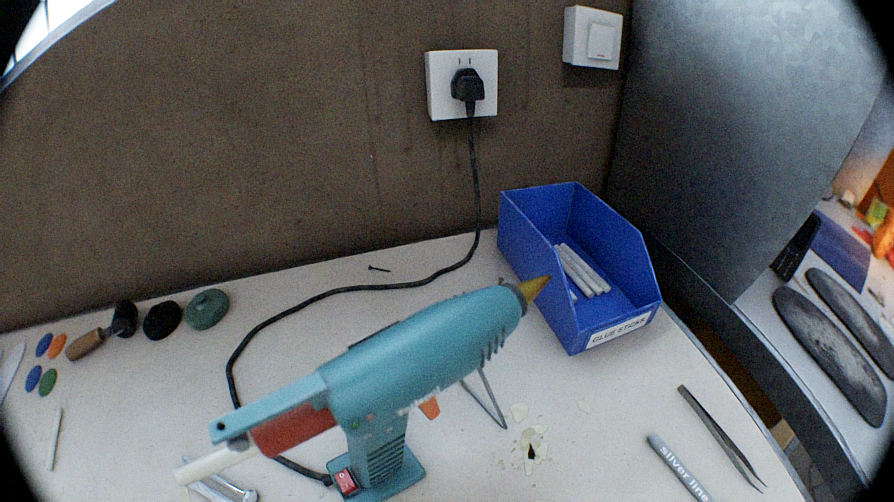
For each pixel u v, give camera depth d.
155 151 0.299
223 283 0.412
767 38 0.172
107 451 0.181
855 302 0.257
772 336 0.262
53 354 0.254
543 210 0.439
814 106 0.151
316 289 0.400
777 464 0.162
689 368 0.275
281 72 0.309
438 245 0.467
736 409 0.224
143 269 0.381
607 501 0.189
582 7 0.318
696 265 0.362
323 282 0.411
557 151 0.483
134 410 0.232
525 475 0.217
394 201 0.460
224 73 0.284
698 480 0.182
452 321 0.162
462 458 0.233
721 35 0.226
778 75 0.179
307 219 0.435
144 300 0.381
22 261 0.249
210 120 0.310
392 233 0.491
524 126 0.442
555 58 0.387
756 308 0.301
